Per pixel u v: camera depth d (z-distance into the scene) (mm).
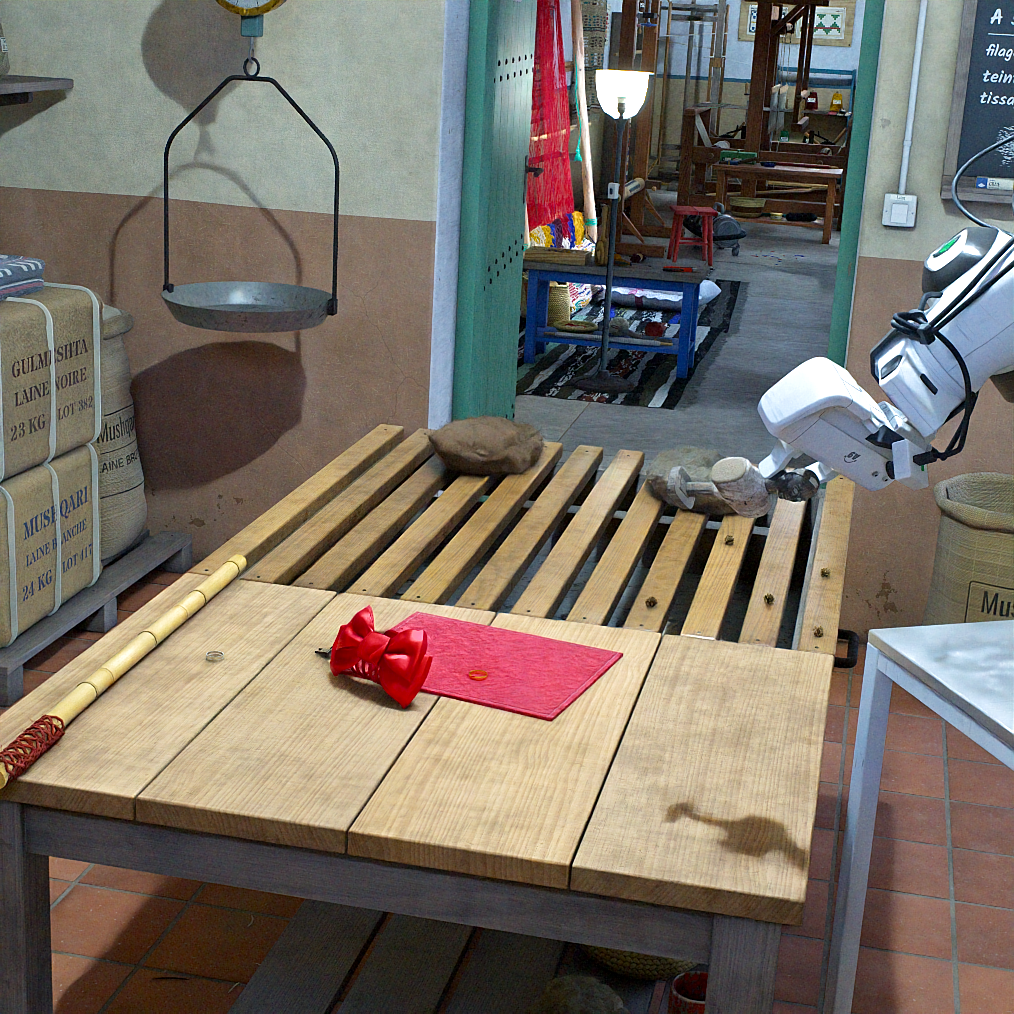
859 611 4435
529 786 1686
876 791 2112
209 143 4482
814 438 1546
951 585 3975
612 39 14157
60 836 1687
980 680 1928
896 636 2051
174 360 4670
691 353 7714
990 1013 2828
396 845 1571
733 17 15594
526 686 1920
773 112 13370
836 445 1567
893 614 4416
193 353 4652
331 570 2279
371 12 4296
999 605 3912
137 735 1752
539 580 2284
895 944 3022
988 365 1500
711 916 1553
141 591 4557
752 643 2100
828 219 12119
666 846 1580
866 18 4265
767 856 1572
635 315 8954
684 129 12995
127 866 1679
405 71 4317
